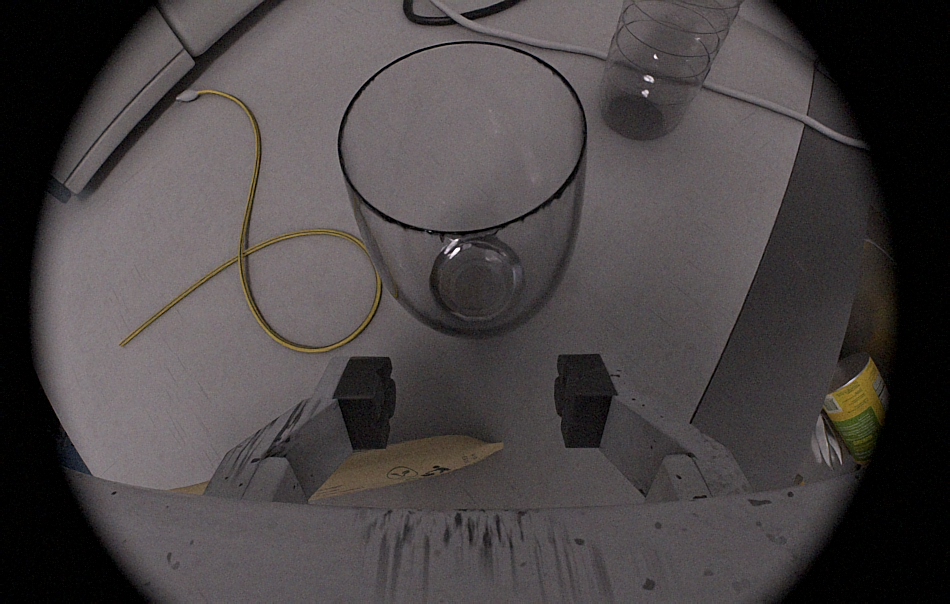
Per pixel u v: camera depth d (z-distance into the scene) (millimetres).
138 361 234
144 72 268
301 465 77
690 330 214
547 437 203
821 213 230
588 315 221
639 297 222
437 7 303
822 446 362
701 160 248
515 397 210
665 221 236
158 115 307
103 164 296
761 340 209
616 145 256
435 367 219
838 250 221
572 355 93
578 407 83
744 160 246
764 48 281
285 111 290
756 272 223
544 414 206
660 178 246
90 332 244
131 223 270
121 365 234
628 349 214
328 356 225
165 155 289
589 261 232
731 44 283
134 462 213
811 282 216
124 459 214
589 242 235
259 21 336
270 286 243
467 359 219
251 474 64
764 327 211
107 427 221
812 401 195
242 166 276
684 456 64
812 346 205
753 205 235
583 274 229
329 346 224
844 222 227
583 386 83
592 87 274
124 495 51
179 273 252
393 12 319
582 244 235
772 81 268
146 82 275
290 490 66
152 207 273
